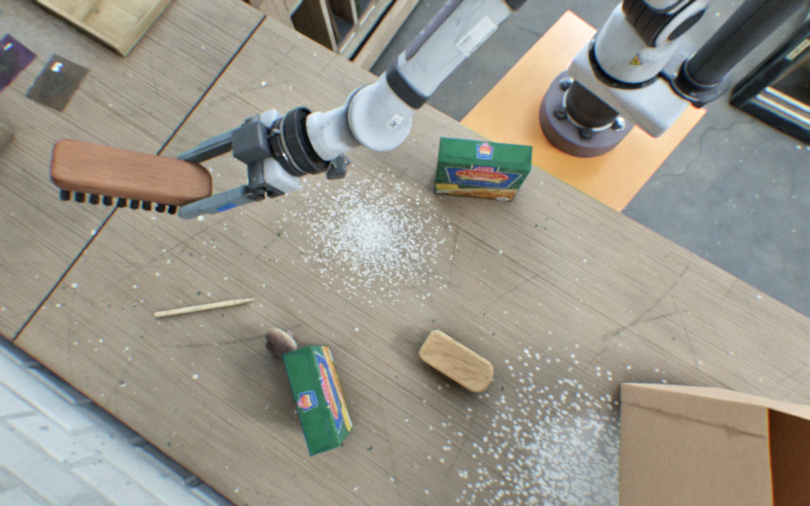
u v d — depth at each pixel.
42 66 0.796
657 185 1.653
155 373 0.688
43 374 0.711
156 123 0.770
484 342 0.688
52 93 0.781
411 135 0.758
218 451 0.664
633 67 0.625
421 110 0.767
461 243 0.720
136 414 0.676
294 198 0.739
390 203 0.734
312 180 0.745
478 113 0.859
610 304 0.696
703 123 1.698
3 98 0.785
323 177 0.746
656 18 0.548
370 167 0.748
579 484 0.646
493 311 0.697
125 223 0.736
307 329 0.697
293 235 0.727
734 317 0.689
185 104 0.777
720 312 0.691
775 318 0.688
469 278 0.708
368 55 1.561
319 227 0.729
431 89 0.398
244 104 0.775
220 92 0.780
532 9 1.807
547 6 1.809
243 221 0.733
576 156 0.834
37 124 0.774
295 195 0.740
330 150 0.442
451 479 0.651
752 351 0.679
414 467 0.655
